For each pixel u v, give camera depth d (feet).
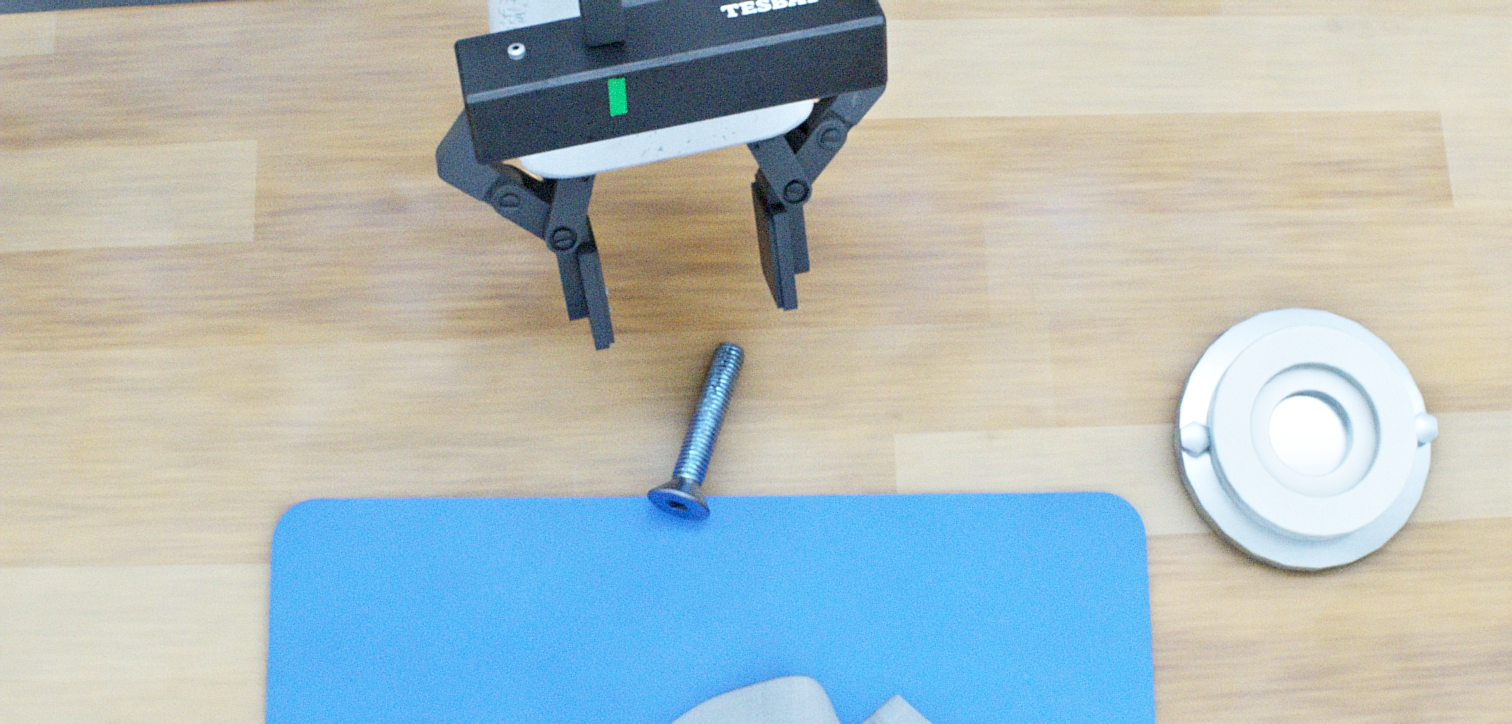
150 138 2.424
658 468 2.331
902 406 2.356
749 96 1.825
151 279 2.377
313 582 2.276
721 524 2.303
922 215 2.417
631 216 2.409
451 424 2.339
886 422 2.350
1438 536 2.328
